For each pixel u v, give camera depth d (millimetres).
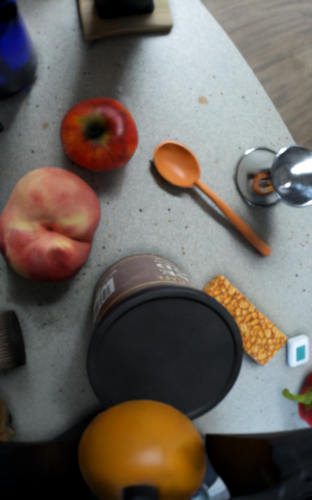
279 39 1227
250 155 343
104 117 268
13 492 84
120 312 209
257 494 85
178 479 140
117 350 215
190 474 144
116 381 219
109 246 343
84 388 364
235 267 368
